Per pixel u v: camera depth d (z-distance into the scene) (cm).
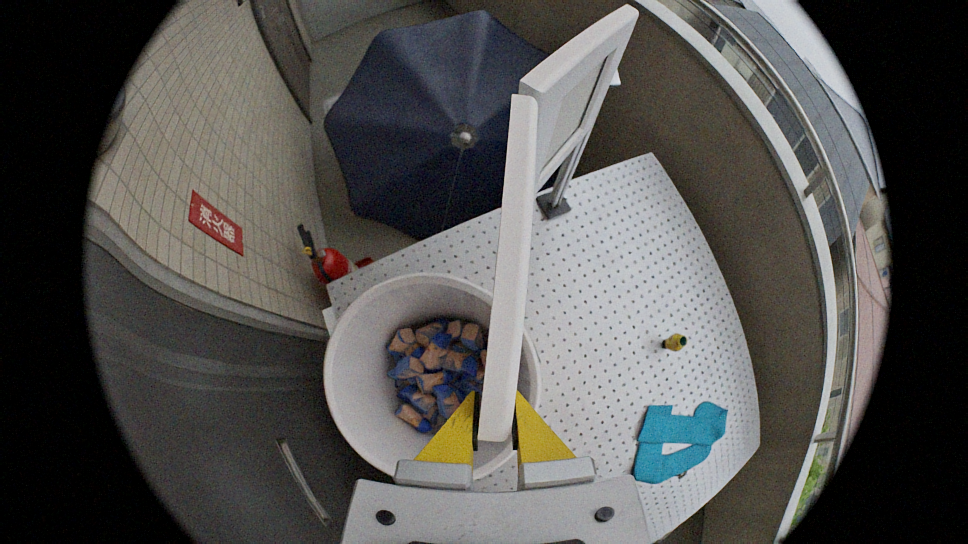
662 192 74.4
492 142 109.1
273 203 97.1
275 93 112.9
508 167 14.4
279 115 117.0
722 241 80.2
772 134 45.0
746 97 48.1
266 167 96.0
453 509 7.4
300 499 44.1
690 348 63.0
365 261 142.3
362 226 147.9
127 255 14.4
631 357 62.9
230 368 47.1
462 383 55.9
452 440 11.5
